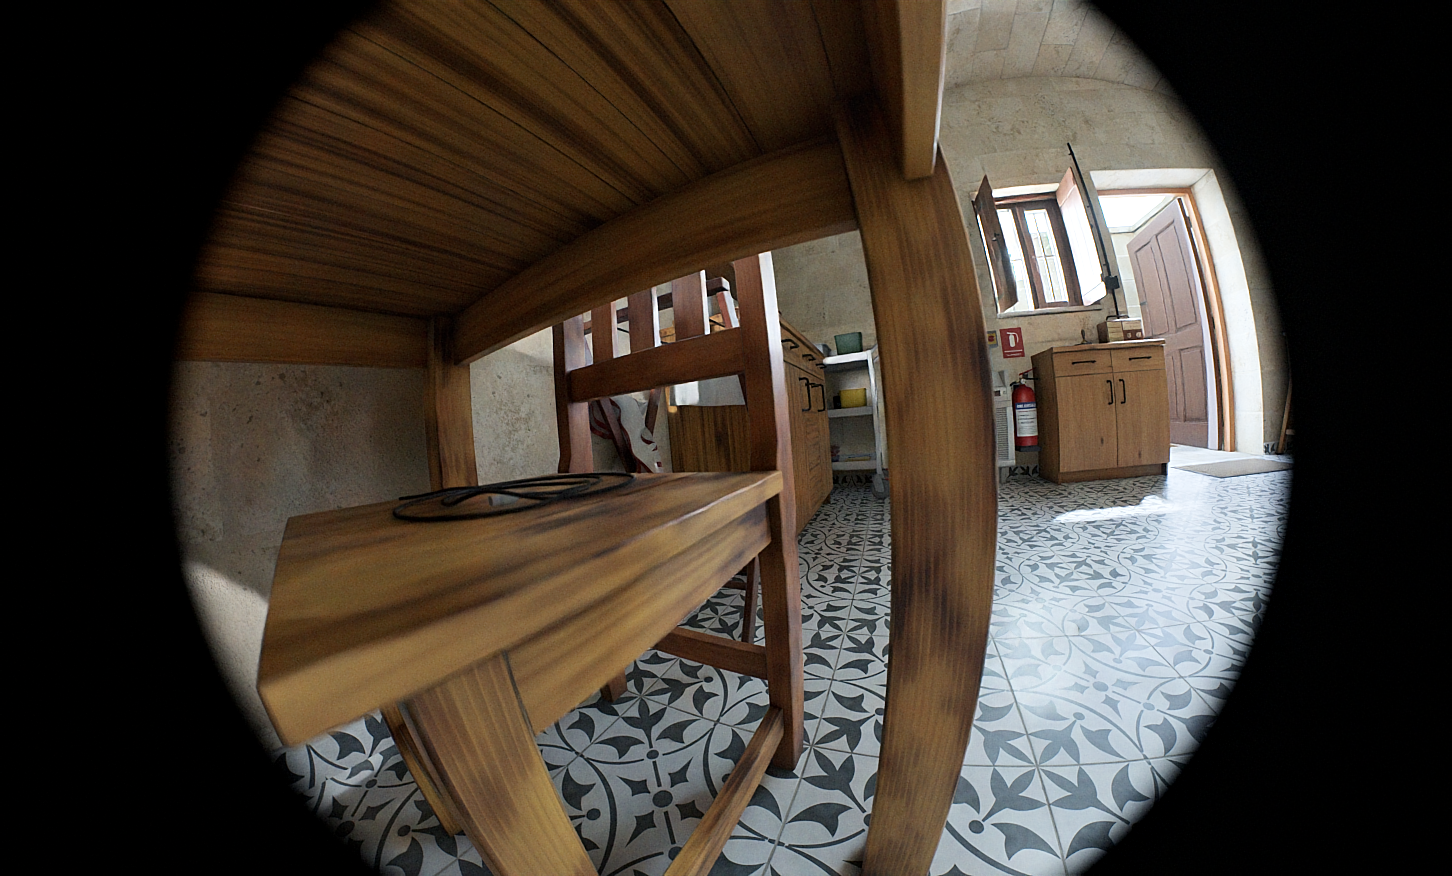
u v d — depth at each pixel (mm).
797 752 394
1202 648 312
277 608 68
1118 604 533
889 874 196
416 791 288
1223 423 1384
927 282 183
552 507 254
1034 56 1356
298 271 242
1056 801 226
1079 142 1483
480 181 228
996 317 1929
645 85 174
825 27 136
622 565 156
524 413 733
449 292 411
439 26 96
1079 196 1427
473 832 77
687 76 171
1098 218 1524
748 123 218
